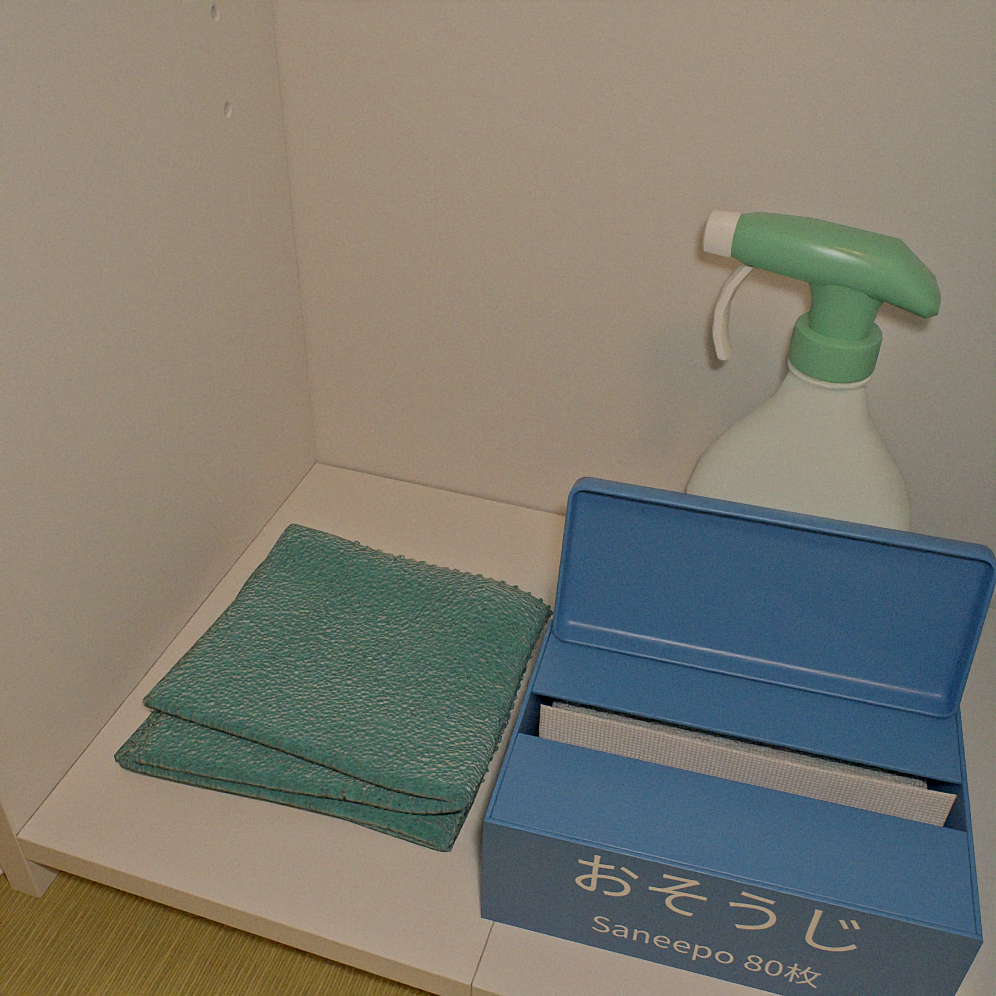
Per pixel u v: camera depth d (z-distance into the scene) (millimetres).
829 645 431
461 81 489
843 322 417
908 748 407
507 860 387
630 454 577
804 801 386
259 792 443
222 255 499
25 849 440
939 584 411
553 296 537
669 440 564
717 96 458
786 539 420
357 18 487
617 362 547
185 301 477
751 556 426
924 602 415
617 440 574
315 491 625
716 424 550
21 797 436
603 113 477
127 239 428
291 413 603
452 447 612
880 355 502
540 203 511
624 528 435
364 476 638
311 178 541
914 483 534
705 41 447
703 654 443
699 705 422
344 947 404
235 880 423
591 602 450
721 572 431
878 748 407
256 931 419
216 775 445
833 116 448
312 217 554
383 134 515
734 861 366
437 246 541
